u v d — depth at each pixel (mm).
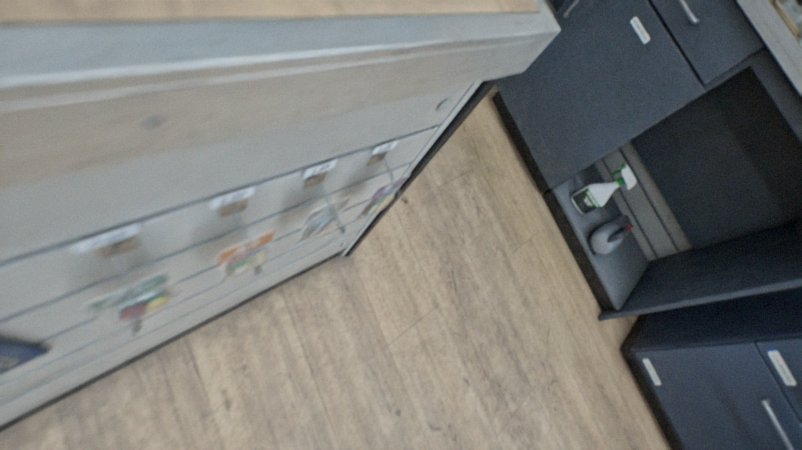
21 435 603
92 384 669
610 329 1518
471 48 266
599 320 1493
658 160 1544
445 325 1109
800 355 988
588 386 1328
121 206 246
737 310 1247
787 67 843
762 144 1263
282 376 832
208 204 314
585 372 1347
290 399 823
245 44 155
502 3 297
